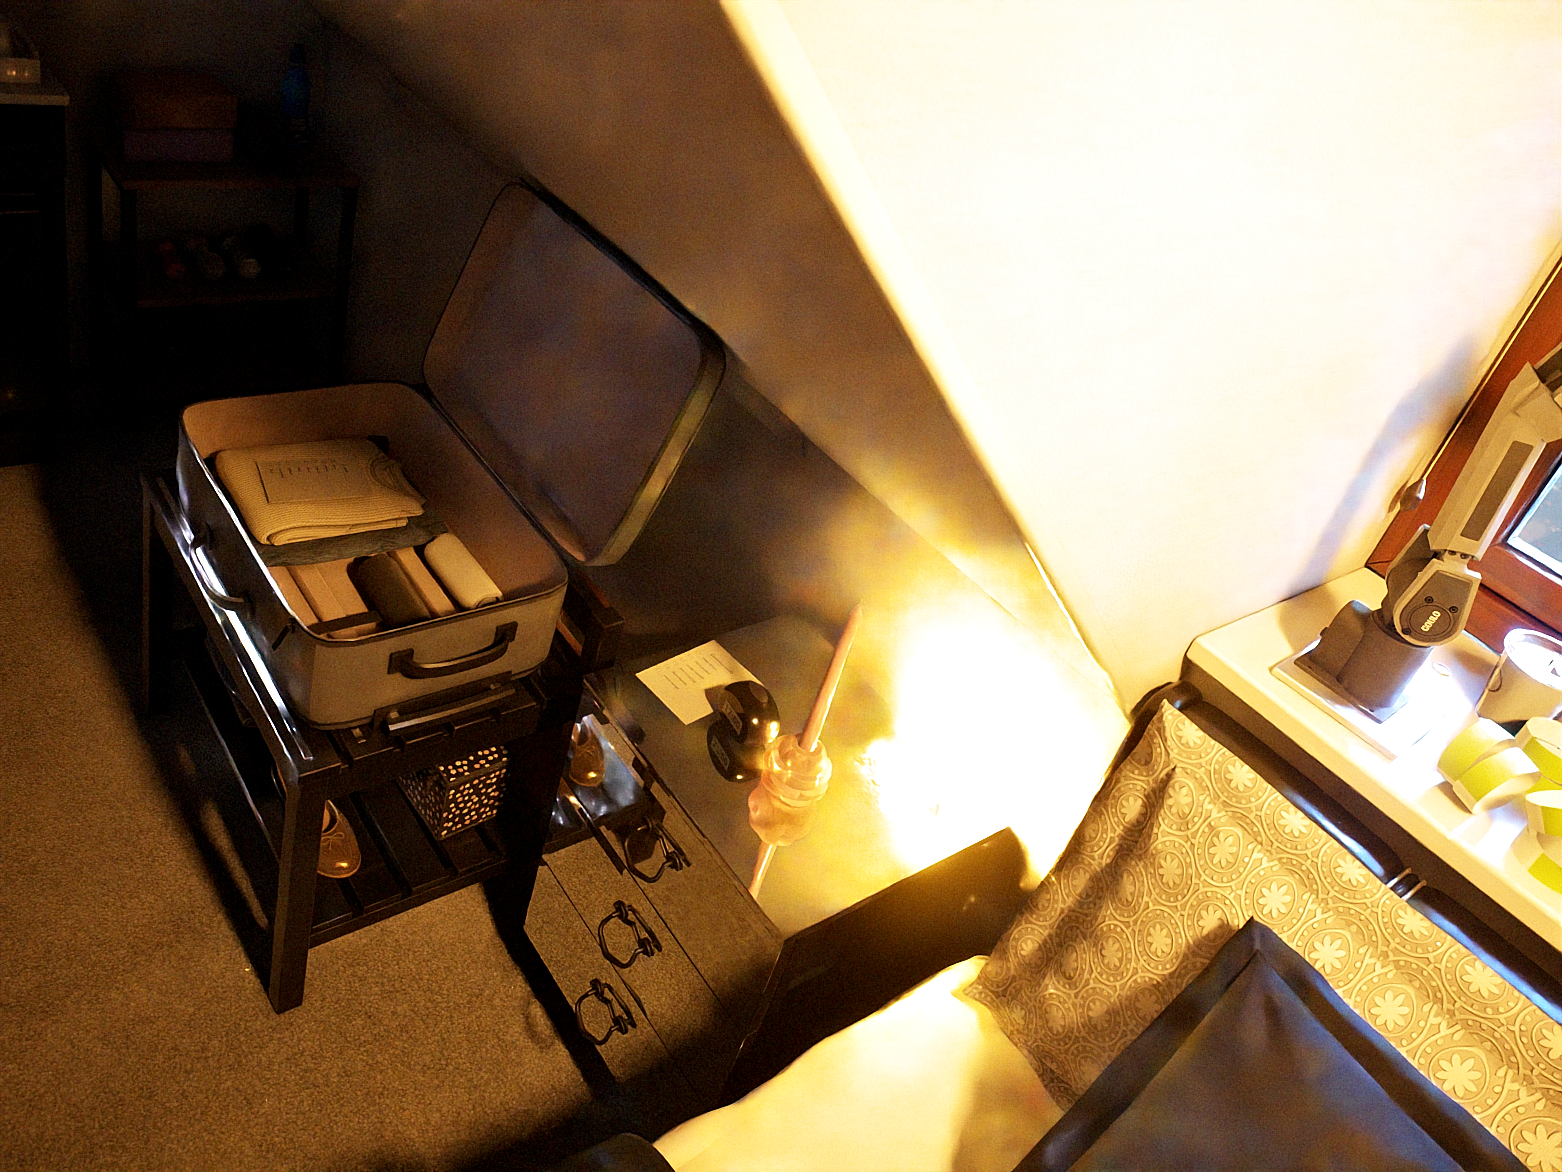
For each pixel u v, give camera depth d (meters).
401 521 1.894
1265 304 0.981
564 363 1.913
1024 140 0.686
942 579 1.642
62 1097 1.637
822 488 1.803
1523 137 1.102
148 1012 1.754
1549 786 1.214
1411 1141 0.968
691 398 1.645
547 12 0.870
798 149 0.595
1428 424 1.399
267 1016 1.792
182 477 1.838
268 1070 1.728
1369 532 1.495
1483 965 1.041
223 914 1.909
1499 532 1.441
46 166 2.322
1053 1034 1.252
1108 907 1.240
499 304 2.043
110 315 3.017
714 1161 1.176
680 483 2.084
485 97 1.591
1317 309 1.045
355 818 1.916
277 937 1.734
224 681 2.036
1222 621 1.354
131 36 2.703
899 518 1.688
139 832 1.992
